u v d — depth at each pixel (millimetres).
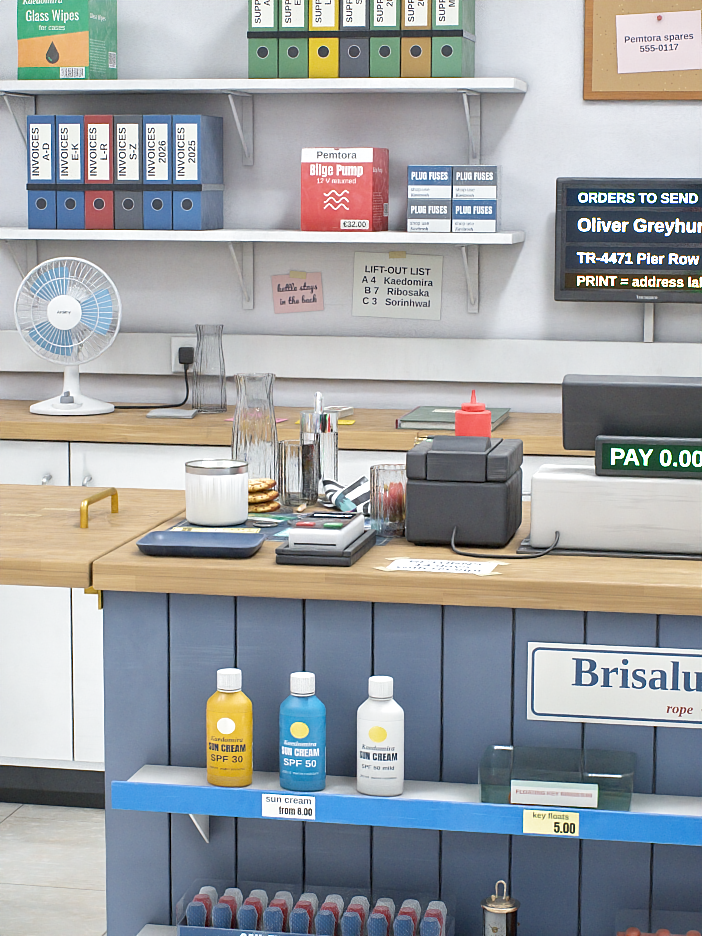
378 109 4998
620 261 4821
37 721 4874
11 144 5183
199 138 4852
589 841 2860
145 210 4896
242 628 2916
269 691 2920
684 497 2935
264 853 2952
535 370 4974
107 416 4880
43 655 4850
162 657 2946
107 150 4896
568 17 4886
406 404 5074
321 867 2940
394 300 5045
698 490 2930
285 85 4781
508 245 4979
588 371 4950
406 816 2744
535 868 2880
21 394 5259
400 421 4685
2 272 5229
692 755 2817
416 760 2893
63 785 4937
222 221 5059
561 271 4850
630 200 4799
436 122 4975
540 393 5008
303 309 5091
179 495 3516
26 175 5186
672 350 4906
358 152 4812
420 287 5029
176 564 2883
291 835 2940
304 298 5087
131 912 3003
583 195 4818
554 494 2970
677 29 4825
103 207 4915
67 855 4584
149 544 2933
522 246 4973
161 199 4885
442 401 5056
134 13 5083
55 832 4746
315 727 2824
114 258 5169
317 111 5027
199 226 4878
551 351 4961
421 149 4990
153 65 5090
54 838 4702
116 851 2996
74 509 3360
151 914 2998
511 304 4995
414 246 5022
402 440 4607
